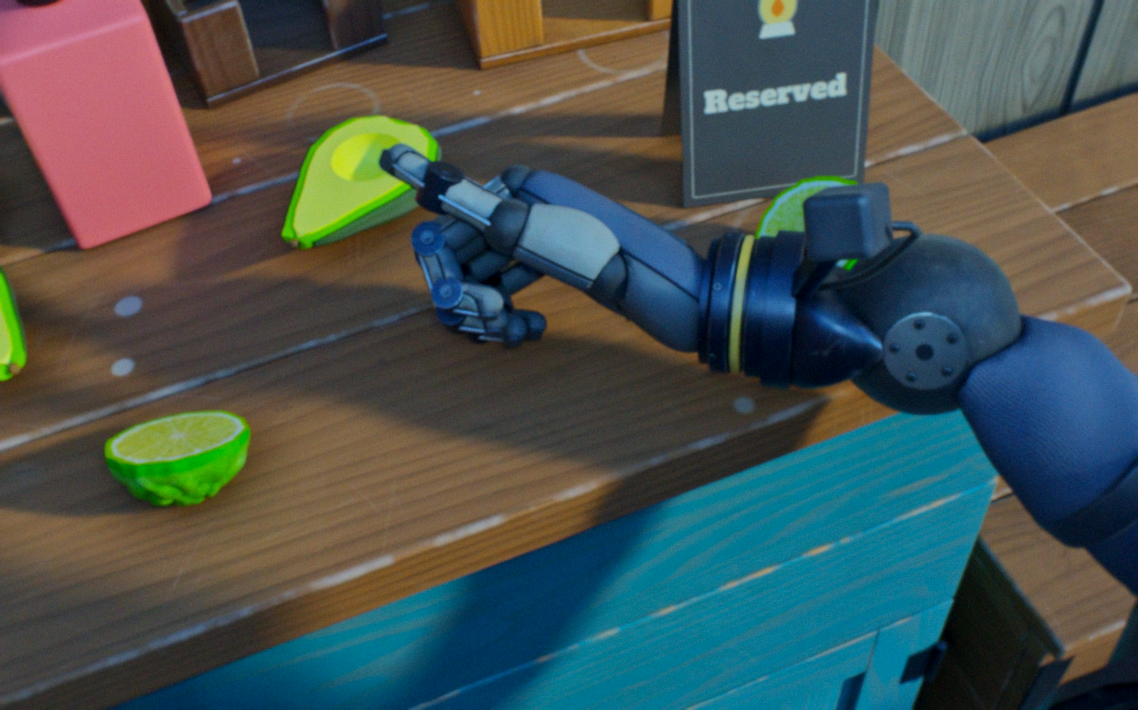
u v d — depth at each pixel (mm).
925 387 445
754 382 548
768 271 464
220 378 579
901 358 445
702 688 776
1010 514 944
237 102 730
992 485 725
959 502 724
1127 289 571
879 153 652
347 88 732
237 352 586
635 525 601
